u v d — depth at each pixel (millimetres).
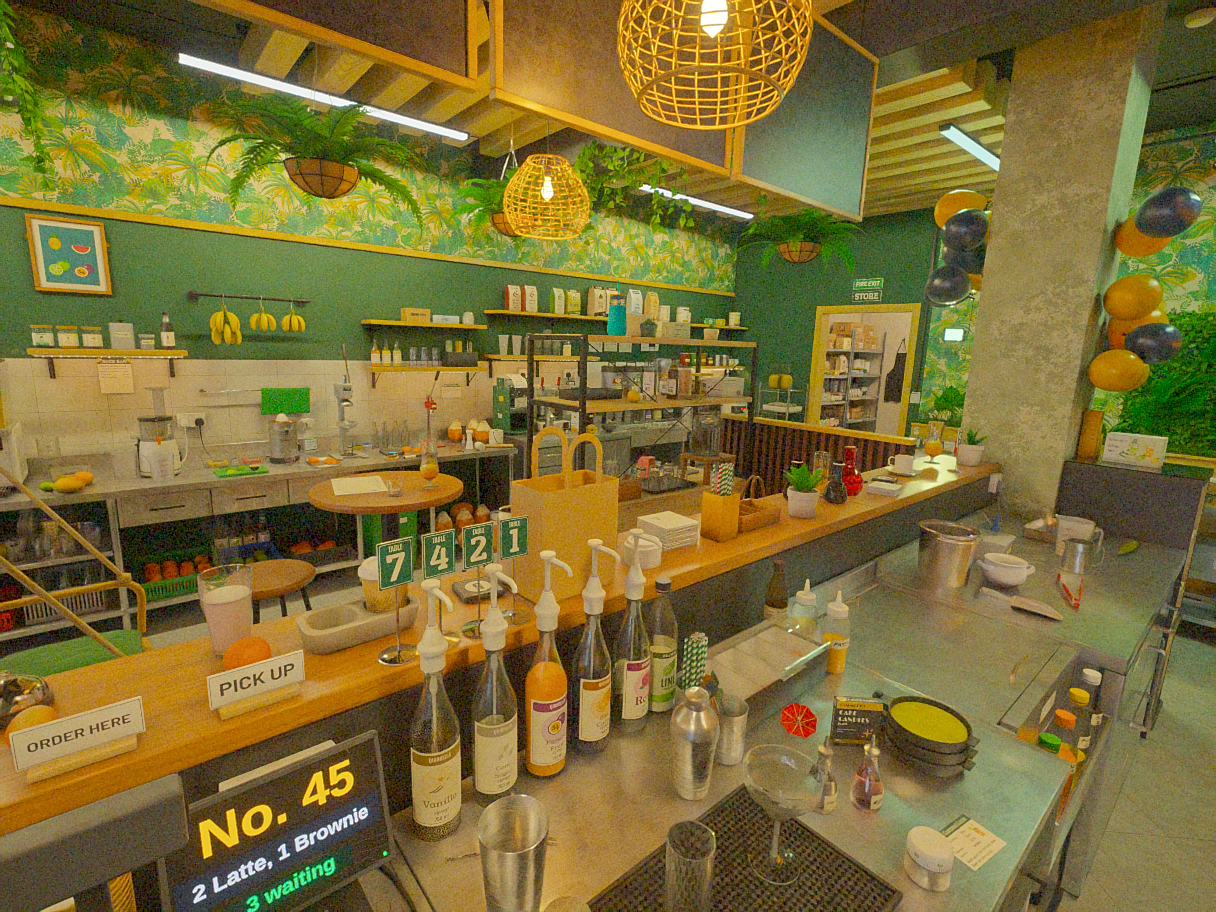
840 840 933
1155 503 2496
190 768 761
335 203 4028
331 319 4130
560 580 1190
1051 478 2745
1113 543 2494
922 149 3682
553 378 5464
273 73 2896
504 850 782
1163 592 1981
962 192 3039
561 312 5155
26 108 2502
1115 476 2589
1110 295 2571
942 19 2033
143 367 3494
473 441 4768
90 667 911
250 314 3807
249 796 699
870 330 8713
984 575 2016
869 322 9036
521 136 3671
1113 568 2194
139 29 3152
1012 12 1891
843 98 2023
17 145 3018
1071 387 2655
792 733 1189
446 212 4546
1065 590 1937
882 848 920
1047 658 1525
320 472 3609
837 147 2047
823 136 1982
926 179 4300
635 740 1153
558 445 4803
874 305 5717
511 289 4938
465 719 1027
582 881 847
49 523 2969
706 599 1441
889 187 4539
